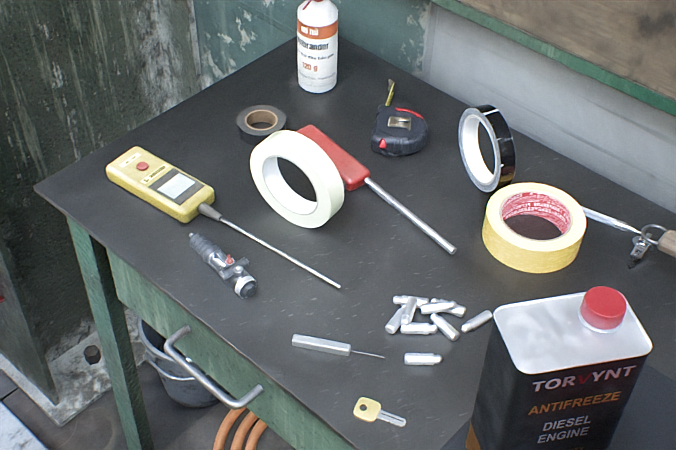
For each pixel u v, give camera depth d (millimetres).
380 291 987
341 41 1319
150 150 1142
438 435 864
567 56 1055
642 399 894
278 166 1126
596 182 1117
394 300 968
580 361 689
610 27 1000
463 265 1016
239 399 982
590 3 1001
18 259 1703
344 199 1087
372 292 986
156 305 1086
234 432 1625
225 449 1602
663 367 926
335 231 1049
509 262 1012
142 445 1460
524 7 1064
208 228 1048
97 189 1090
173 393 1847
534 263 1000
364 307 971
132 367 1401
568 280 1004
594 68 1038
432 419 876
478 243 1041
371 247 1033
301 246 1031
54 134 1613
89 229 1044
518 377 689
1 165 1561
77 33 1539
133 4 1598
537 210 1068
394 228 1055
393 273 1006
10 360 1914
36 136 1585
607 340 704
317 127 1181
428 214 1072
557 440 762
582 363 686
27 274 1741
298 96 1226
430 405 887
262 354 925
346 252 1026
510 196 1044
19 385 1889
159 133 1165
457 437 858
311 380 904
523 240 995
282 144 981
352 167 1098
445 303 950
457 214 1073
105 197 1081
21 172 1602
